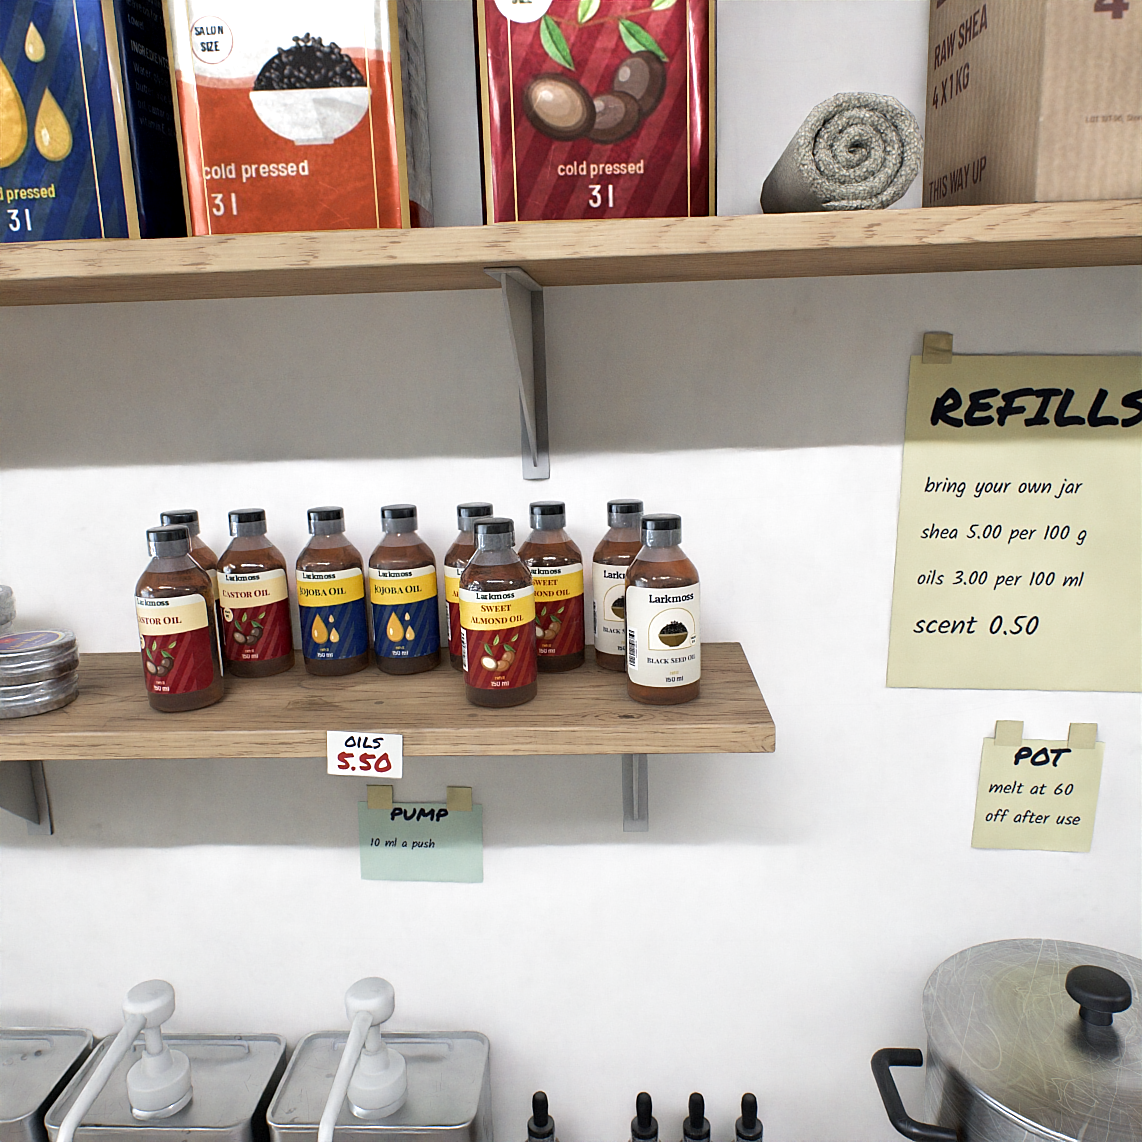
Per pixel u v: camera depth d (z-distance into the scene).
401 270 0.587
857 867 0.857
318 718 0.672
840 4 0.716
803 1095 0.908
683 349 0.773
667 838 0.860
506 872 0.875
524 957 0.892
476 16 0.592
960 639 0.807
